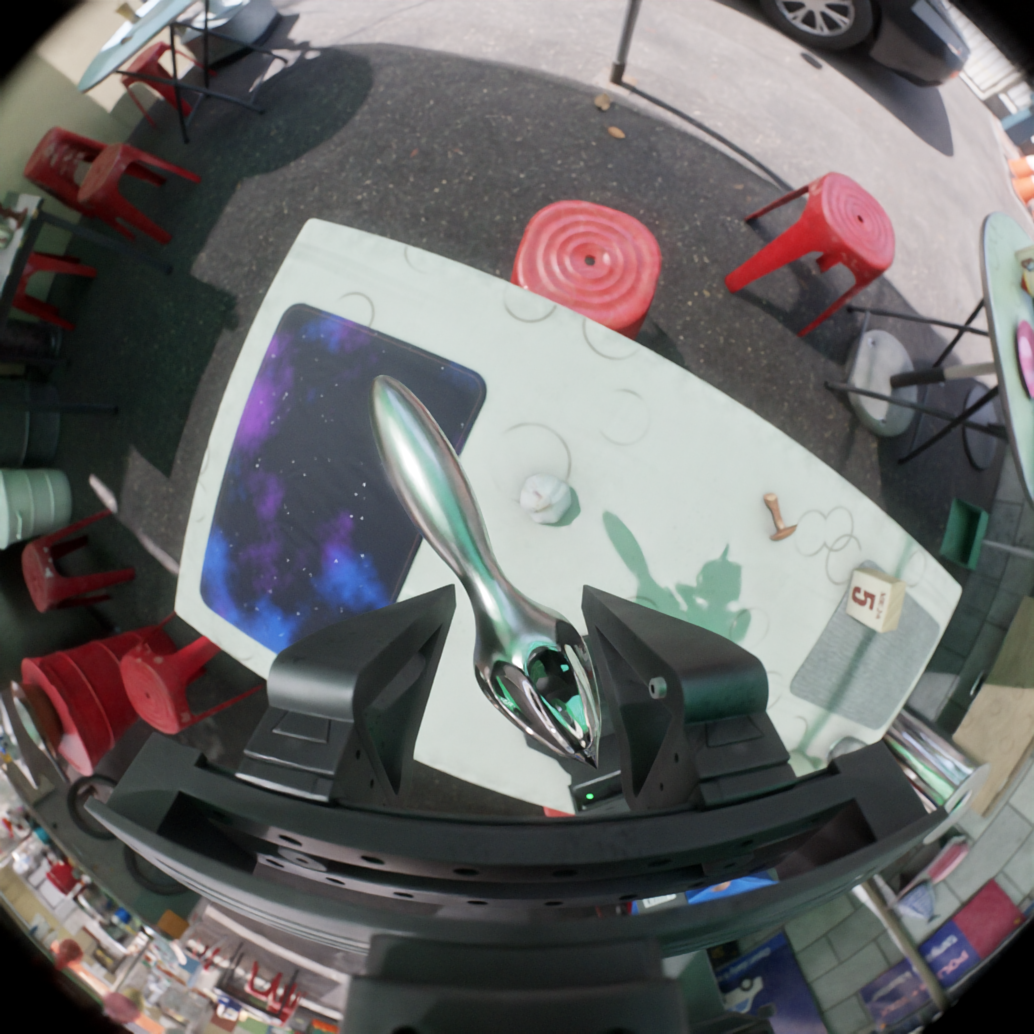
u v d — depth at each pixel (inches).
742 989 31.24
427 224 42.36
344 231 15.57
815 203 25.18
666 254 42.09
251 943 70.20
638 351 16.00
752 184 39.93
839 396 43.37
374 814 2.00
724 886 27.07
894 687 17.66
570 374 16.21
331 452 16.75
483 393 16.30
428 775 51.63
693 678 2.61
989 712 28.03
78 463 47.54
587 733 4.82
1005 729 23.43
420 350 16.14
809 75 34.69
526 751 18.45
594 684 5.09
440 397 16.36
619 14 35.17
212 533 17.42
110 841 42.65
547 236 26.03
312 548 17.31
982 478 43.43
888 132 35.07
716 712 2.50
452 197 41.81
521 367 16.22
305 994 75.30
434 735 18.47
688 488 16.64
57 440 46.94
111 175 24.99
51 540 34.80
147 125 37.99
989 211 34.32
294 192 41.69
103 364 45.17
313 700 2.53
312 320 16.04
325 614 17.70
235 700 44.28
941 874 17.89
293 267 15.79
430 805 52.53
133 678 32.45
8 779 27.89
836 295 41.52
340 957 65.48
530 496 15.38
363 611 17.61
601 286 26.50
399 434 5.25
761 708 2.51
